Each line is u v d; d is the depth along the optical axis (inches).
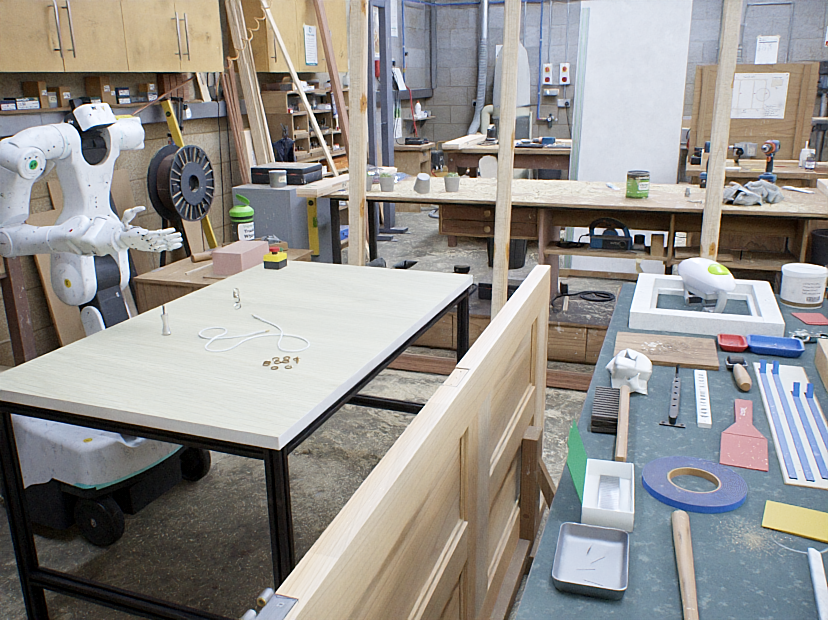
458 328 112.33
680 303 82.48
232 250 136.49
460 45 364.62
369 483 45.22
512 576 84.11
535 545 92.90
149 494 103.96
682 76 210.22
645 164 216.06
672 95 211.63
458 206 158.19
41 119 149.14
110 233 80.90
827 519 42.02
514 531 87.40
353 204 153.09
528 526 89.94
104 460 95.07
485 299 171.48
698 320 72.30
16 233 87.40
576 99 219.79
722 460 48.74
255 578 91.98
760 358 66.31
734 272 219.73
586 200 145.78
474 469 65.32
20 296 132.71
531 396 90.70
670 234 145.85
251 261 137.81
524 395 88.88
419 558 54.02
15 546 79.15
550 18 346.83
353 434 128.71
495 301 146.81
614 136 217.96
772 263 141.22
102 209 95.82
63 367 77.62
